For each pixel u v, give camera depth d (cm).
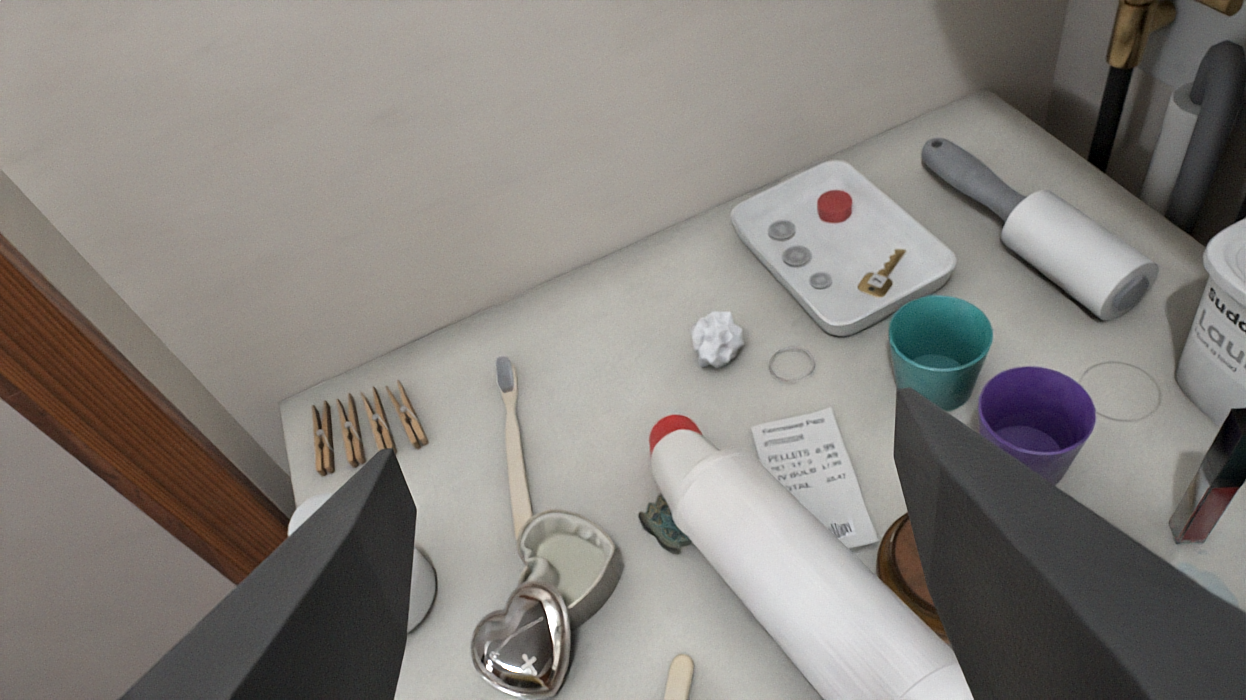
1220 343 53.1
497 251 74.9
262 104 58.8
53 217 58.6
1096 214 70.3
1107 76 72.6
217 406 73.7
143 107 56.0
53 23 50.8
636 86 69.0
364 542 8.8
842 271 71.9
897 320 61.2
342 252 69.1
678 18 66.3
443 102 63.7
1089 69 81.3
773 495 52.7
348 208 66.7
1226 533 52.4
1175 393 58.9
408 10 58.2
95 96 54.4
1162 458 56.2
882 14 73.2
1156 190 71.9
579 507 63.4
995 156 77.0
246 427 77.7
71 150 56.1
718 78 71.4
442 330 78.0
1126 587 6.3
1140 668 5.6
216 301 67.8
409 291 74.3
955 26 77.0
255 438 79.0
